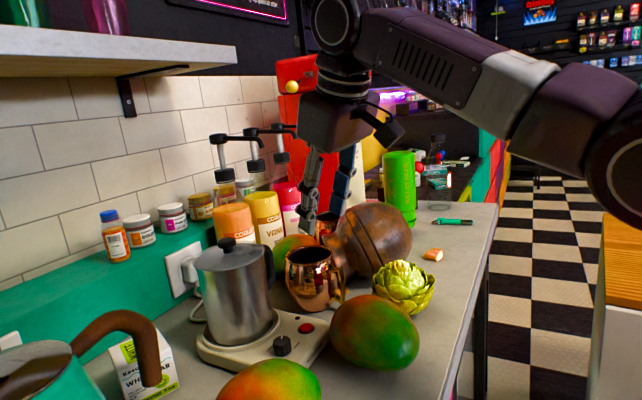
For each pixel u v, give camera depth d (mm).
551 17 4367
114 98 720
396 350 446
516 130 306
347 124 449
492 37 4699
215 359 524
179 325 646
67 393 307
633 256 993
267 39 1136
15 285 592
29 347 335
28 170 601
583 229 3122
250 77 1062
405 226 685
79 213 672
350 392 461
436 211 1089
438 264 766
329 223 806
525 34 4531
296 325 565
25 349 330
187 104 873
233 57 703
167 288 695
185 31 870
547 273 2496
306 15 1284
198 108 902
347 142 468
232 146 1008
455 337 540
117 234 629
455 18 3271
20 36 412
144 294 653
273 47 1163
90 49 477
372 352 453
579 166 286
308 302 623
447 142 1946
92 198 691
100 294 586
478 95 320
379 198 1178
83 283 575
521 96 295
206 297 521
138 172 770
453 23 3177
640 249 1026
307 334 540
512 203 3953
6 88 572
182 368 537
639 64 4125
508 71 299
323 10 390
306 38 1290
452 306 616
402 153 883
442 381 463
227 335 525
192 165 892
